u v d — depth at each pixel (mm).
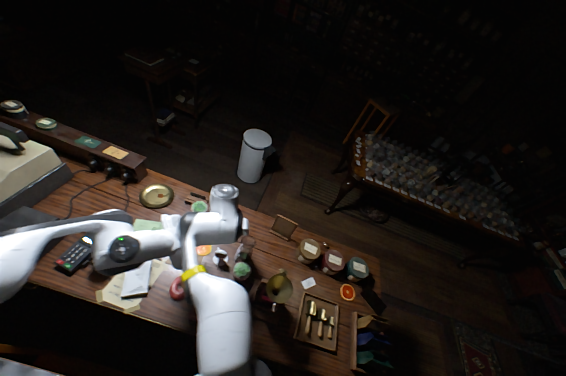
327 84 3539
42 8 2196
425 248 2918
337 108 3790
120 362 1379
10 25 2152
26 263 409
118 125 2517
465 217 2295
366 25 3120
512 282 3017
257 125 3393
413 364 1948
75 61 2668
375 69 3488
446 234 3243
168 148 2546
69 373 1145
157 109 2888
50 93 2482
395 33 3170
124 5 2989
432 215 2327
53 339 1347
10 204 860
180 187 1242
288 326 986
